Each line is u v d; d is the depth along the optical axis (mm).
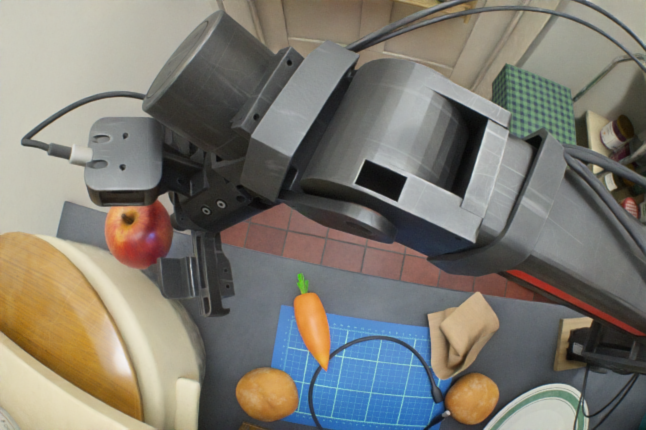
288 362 498
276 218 1420
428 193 125
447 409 460
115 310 289
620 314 127
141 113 776
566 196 132
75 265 279
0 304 248
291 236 1406
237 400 487
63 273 266
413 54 1304
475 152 135
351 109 140
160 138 187
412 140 129
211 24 138
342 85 175
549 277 131
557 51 792
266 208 229
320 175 134
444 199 125
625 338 183
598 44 681
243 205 216
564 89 860
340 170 130
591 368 378
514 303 514
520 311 511
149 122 186
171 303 411
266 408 443
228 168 183
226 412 483
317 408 483
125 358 256
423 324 510
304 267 528
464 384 456
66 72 469
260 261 530
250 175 161
